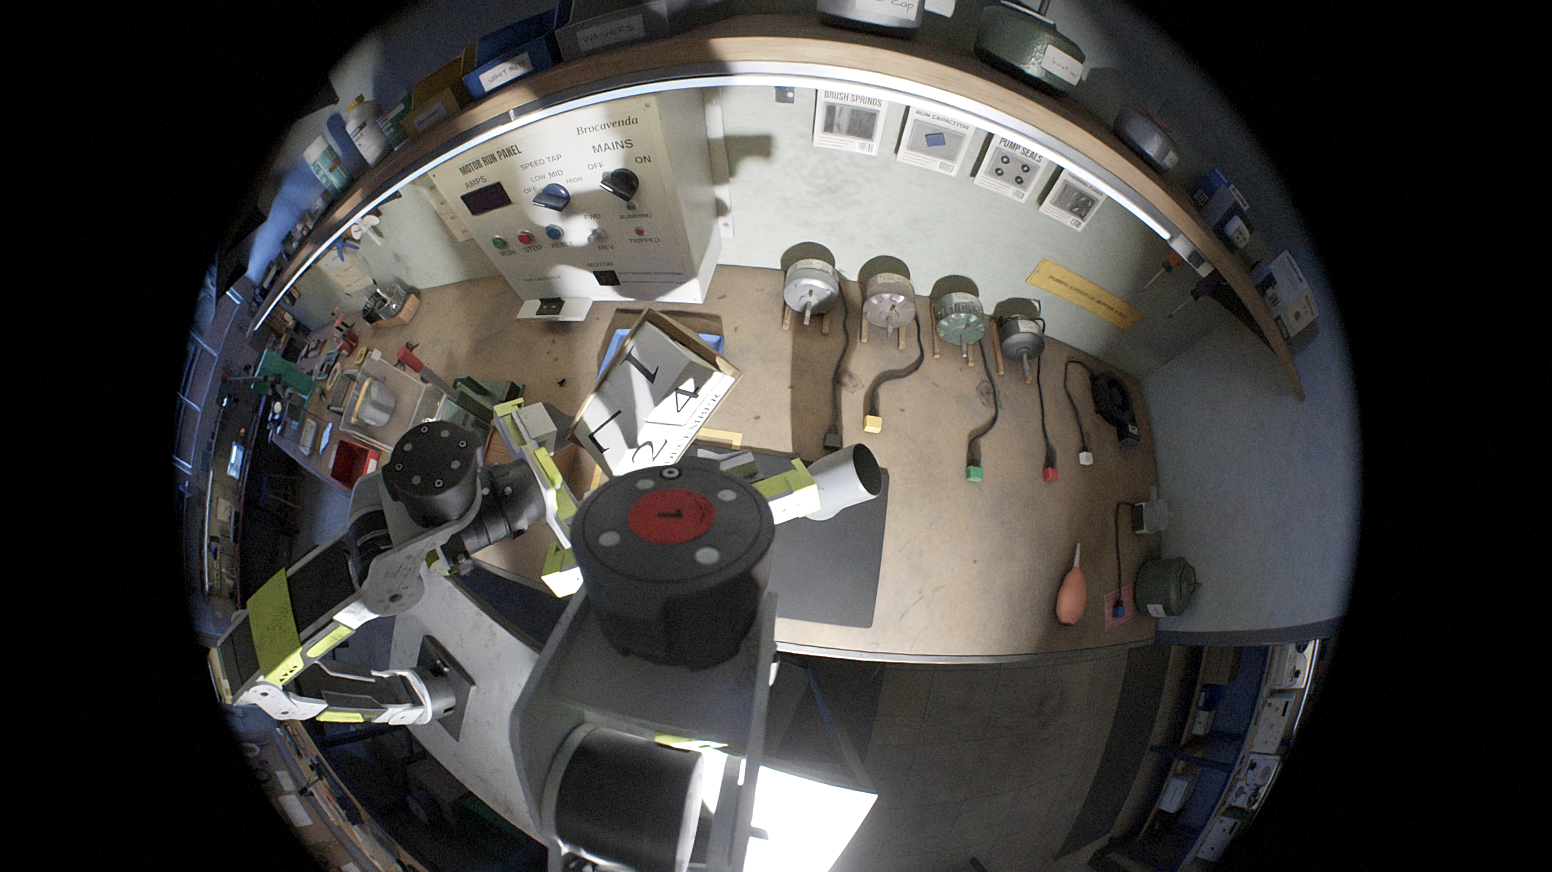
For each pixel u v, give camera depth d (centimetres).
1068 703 111.1
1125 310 43.7
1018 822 94.0
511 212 34.3
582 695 8.7
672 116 25.4
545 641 122.1
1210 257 10.9
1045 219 36.2
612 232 40.0
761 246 58.0
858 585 48.2
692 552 9.2
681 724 8.5
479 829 81.3
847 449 40.4
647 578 8.3
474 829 78.2
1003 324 54.8
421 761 88.5
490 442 48.6
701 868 26.7
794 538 49.9
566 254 44.0
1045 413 55.5
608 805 7.2
